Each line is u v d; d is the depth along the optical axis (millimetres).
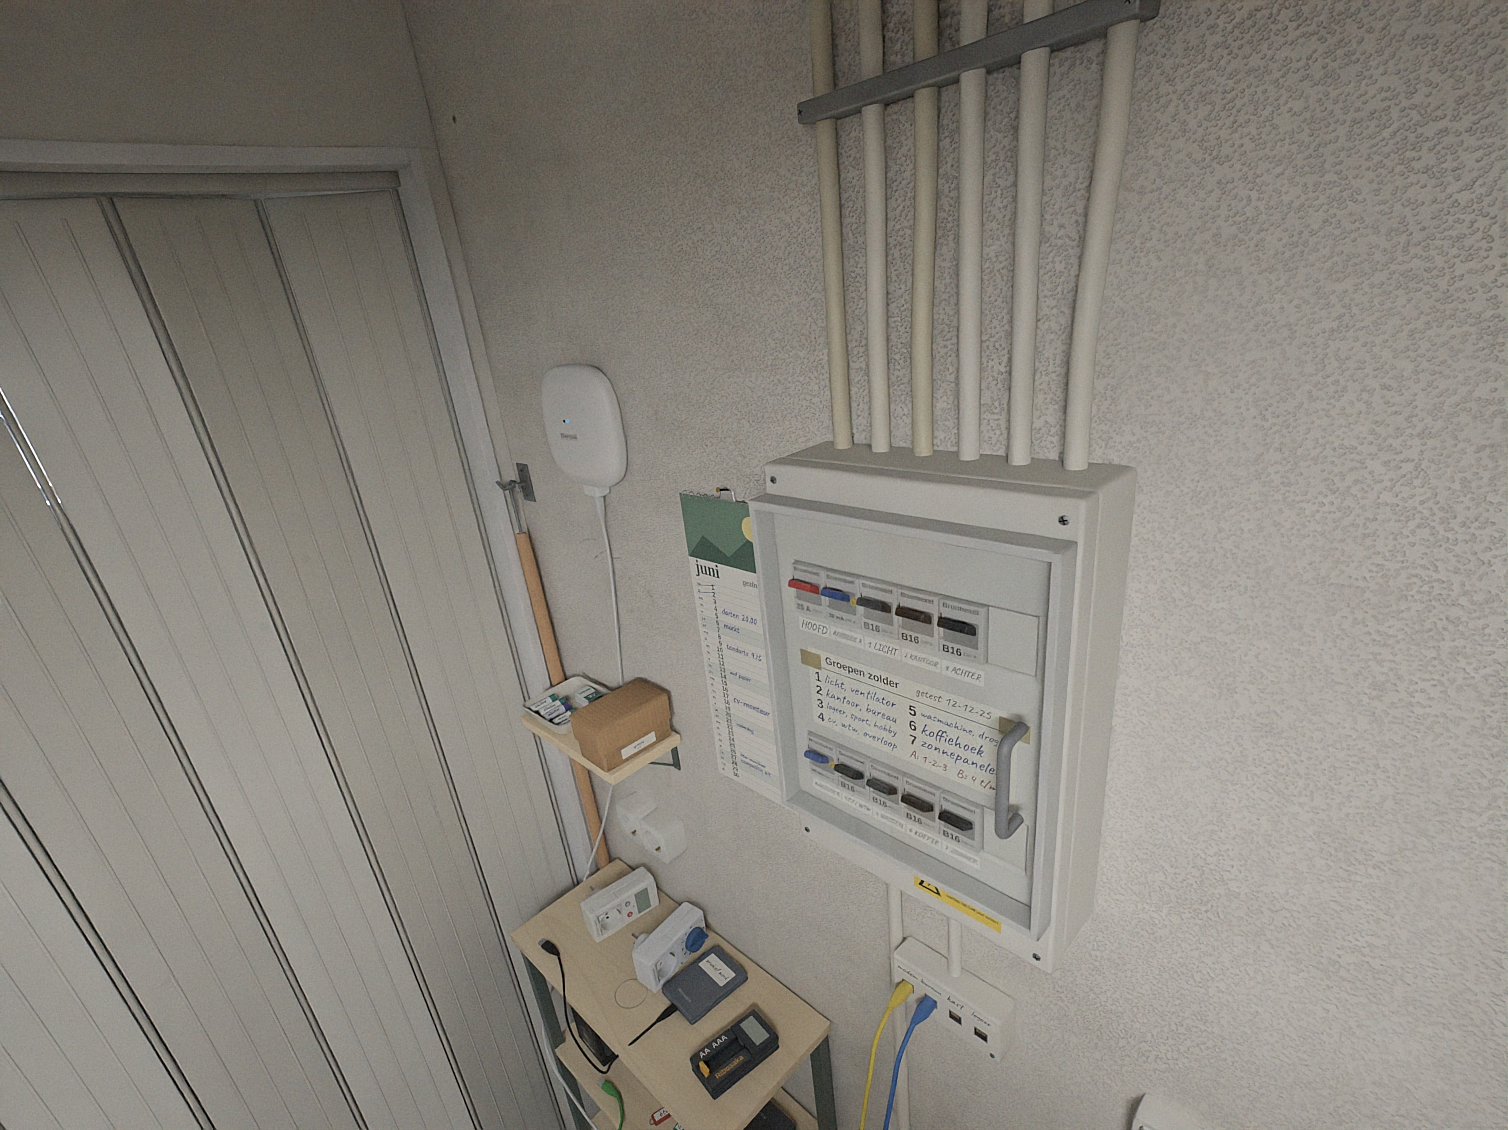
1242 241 425
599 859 1421
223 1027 1115
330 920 1196
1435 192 370
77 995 979
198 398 920
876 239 564
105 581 926
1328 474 435
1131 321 479
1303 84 388
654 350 828
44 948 944
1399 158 374
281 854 1128
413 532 1160
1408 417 403
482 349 1098
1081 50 448
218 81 836
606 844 1461
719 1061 1016
